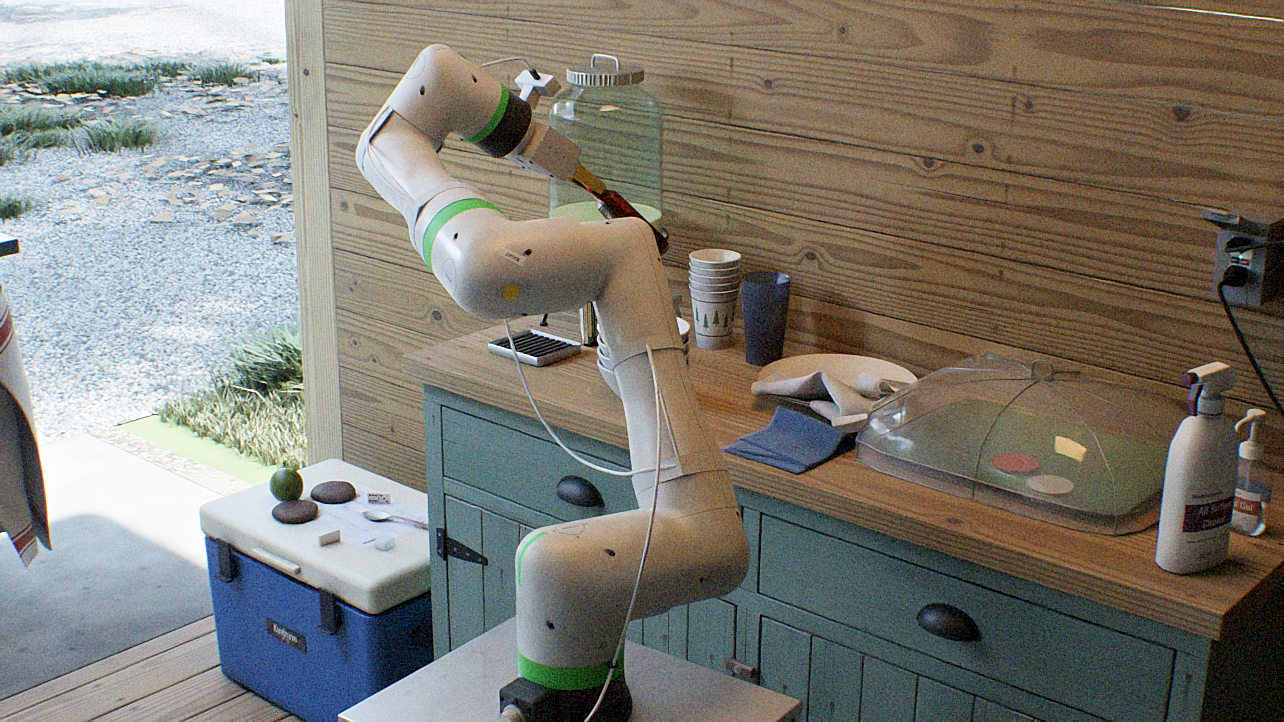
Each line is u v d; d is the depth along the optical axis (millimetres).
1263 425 2452
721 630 2629
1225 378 2071
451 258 2166
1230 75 2359
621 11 3086
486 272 2133
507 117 2535
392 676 3289
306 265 3899
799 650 2531
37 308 6323
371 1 3535
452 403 2928
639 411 2180
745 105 2950
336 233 3797
